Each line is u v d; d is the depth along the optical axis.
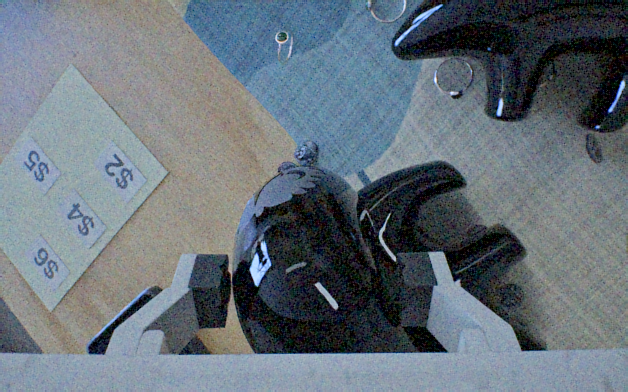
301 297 0.146
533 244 0.260
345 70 0.280
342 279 0.149
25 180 0.353
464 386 0.112
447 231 0.272
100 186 0.334
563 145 0.252
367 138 0.280
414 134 0.273
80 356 0.120
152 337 0.134
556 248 0.257
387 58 0.273
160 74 0.315
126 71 0.322
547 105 0.252
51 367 0.117
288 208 0.167
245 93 0.300
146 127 0.321
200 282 0.152
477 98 0.262
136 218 0.329
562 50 0.214
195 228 0.317
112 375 0.115
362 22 0.275
